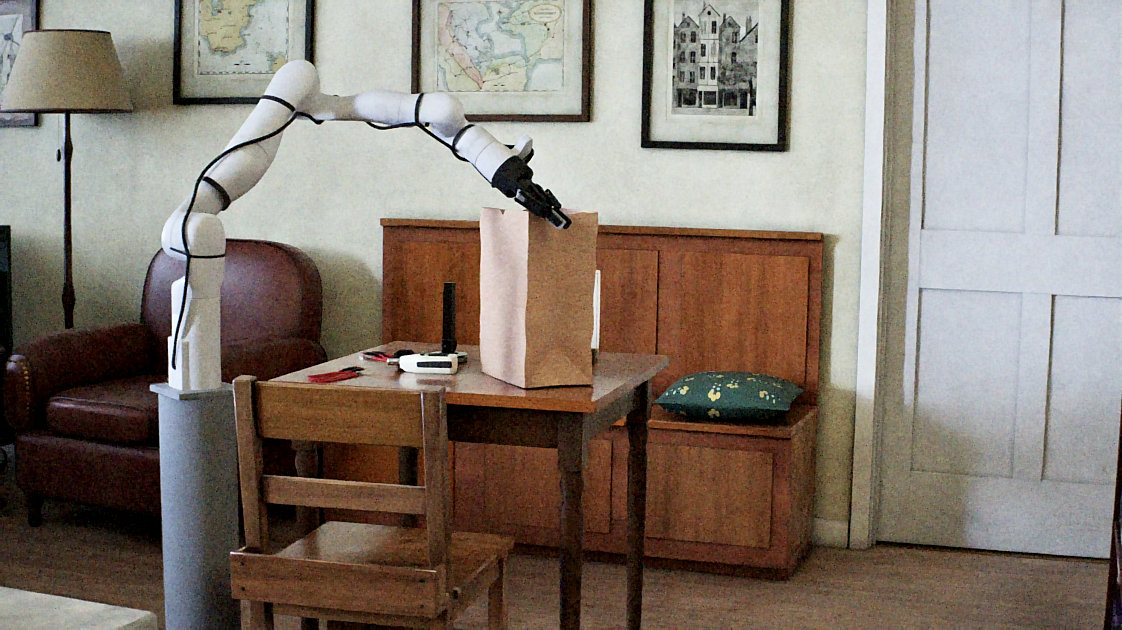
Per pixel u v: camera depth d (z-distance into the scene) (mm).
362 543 2907
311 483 2613
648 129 4777
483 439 3043
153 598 4022
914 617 3989
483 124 4962
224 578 2847
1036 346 4554
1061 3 4435
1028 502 4608
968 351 4635
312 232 5201
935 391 4680
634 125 4803
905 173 4627
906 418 4703
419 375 3208
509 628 3866
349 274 5172
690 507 4376
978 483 4652
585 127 4854
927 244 4628
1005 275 4562
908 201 4633
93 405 4506
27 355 4634
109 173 5444
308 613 2665
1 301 5466
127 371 5014
